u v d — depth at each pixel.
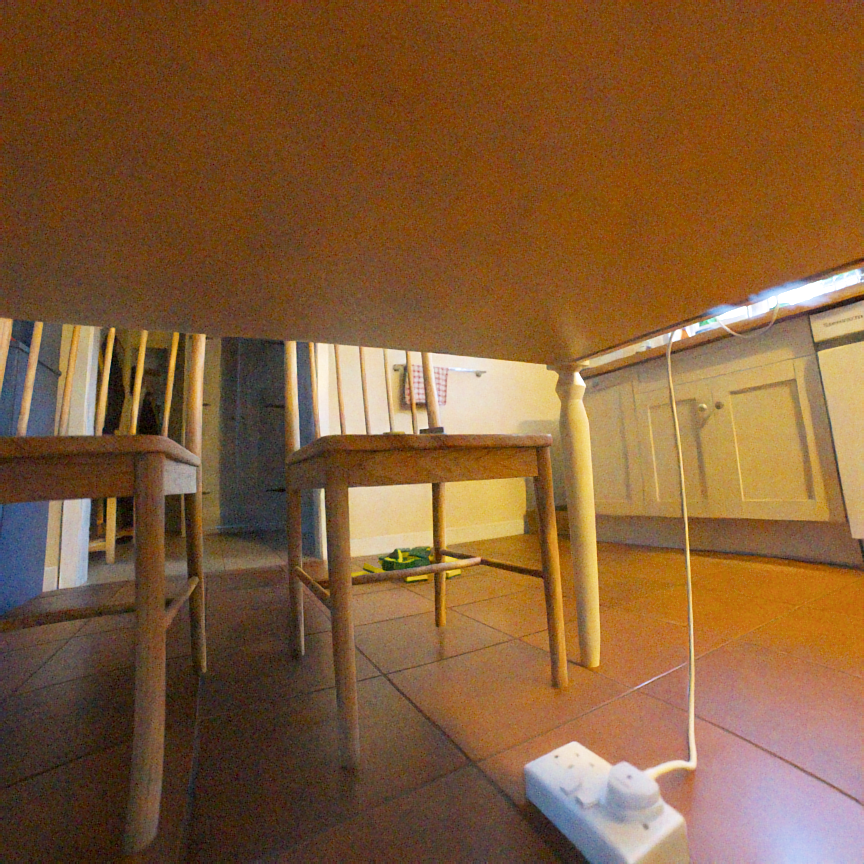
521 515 2.852
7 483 0.453
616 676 0.753
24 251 0.350
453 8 0.186
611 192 0.328
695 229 0.384
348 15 0.186
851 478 1.287
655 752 0.535
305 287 0.469
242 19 0.185
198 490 0.868
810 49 0.219
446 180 0.309
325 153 0.272
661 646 0.863
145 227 0.330
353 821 0.453
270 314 0.536
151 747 0.458
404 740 0.600
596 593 0.819
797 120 0.261
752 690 0.664
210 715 0.682
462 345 0.722
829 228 0.389
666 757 0.525
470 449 0.727
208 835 0.449
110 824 0.480
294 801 0.486
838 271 0.483
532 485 2.931
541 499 0.781
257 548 2.698
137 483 0.499
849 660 0.746
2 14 0.187
